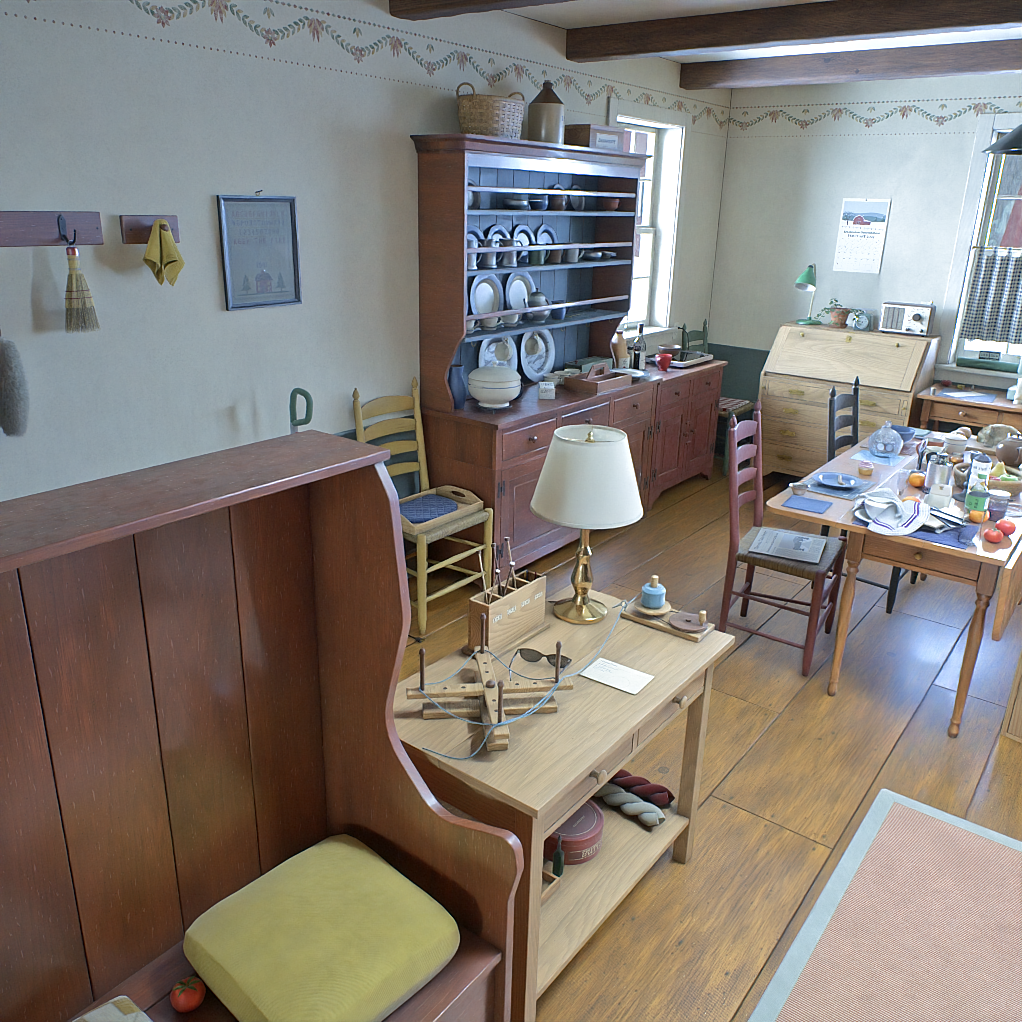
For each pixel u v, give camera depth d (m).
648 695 2.022
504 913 1.649
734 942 2.251
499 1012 1.736
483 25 3.922
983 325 5.442
